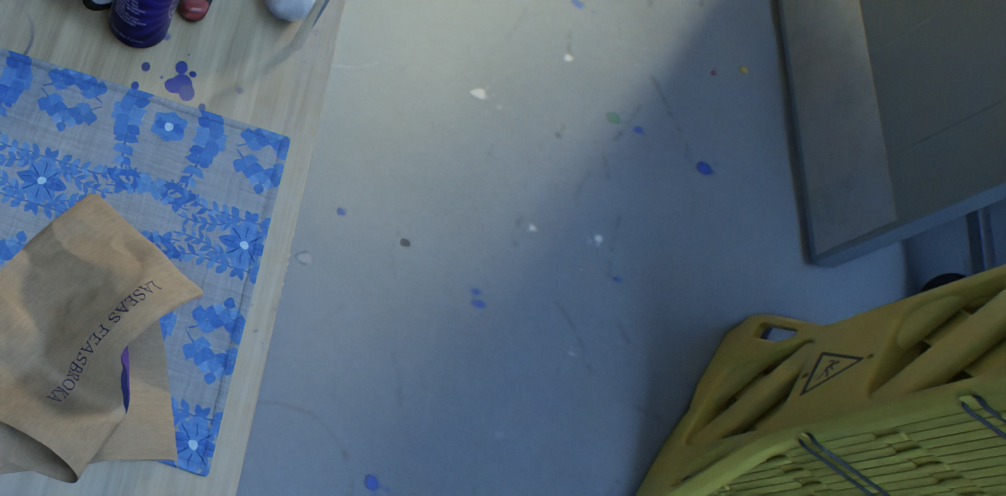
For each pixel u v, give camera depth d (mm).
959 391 1157
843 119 1843
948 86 1637
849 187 1791
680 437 1638
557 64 1997
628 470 1653
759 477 1491
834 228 1803
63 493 676
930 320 1320
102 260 717
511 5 2050
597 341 1747
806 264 1856
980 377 1137
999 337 1196
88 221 747
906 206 1662
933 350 1260
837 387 1362
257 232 773
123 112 806
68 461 649
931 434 1216
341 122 1888
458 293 1760
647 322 1772
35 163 779
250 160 799
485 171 1873
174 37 844
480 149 1893
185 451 695
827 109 1888
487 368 1705
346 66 1944
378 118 1900
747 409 1542
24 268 738
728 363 1683
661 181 1902
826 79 1909
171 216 771
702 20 2083
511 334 1737
